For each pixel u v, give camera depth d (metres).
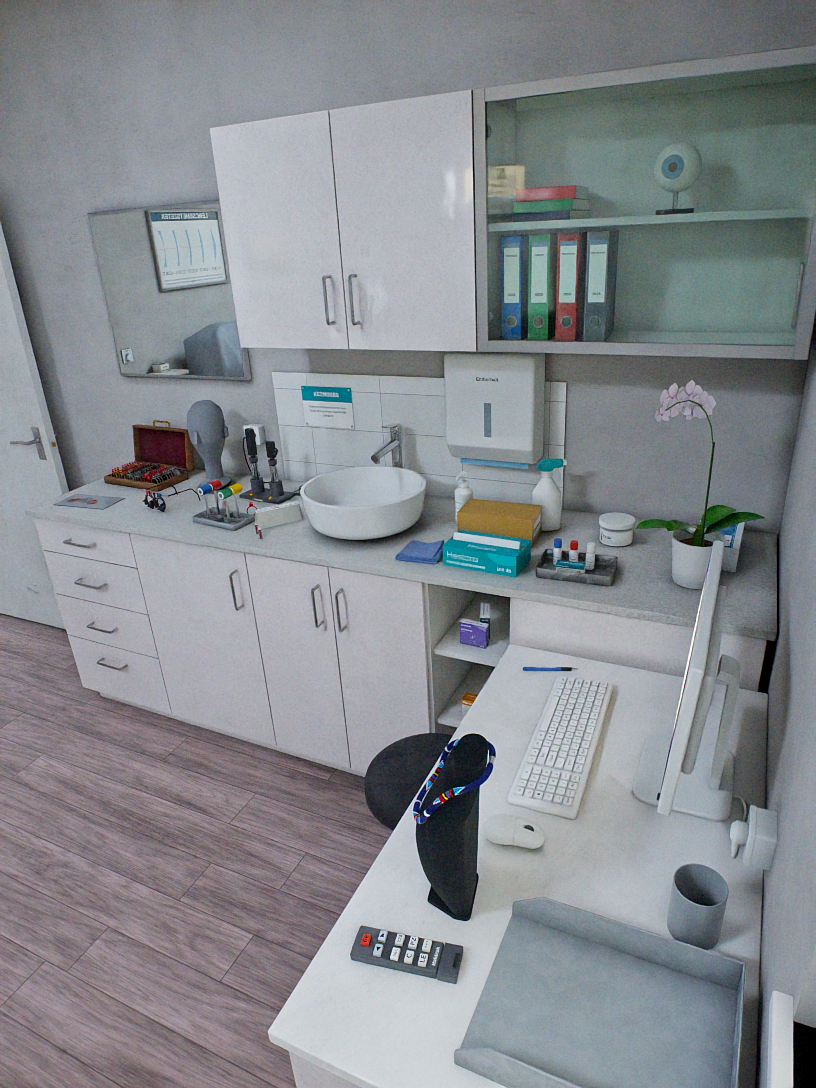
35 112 2.618
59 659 3.342
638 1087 0.898
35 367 2.975
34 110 2.616
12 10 2.486
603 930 1.071
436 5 1.907
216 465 2.672
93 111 2.507
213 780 2.535
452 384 2.181
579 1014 0.990
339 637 2.199
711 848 1.246
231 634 2.413
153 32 2.290
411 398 2.405
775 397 1.931
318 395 2.557
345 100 2.114
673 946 1.023
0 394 3.089
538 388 2.121
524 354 2.073
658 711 1.604
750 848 1.112
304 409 2.608
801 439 1.737
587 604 1.765
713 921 1.043
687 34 1.696
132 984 1.836
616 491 2.231
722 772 1.399
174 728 2.820
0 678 3.216
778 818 1.110
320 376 2.526
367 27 2.005
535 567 1.952
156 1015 1.757
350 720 2.326
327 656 2.254
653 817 1.320
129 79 2.395
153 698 2.766
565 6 1.781
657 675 1.730
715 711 1.591
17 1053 1.682
